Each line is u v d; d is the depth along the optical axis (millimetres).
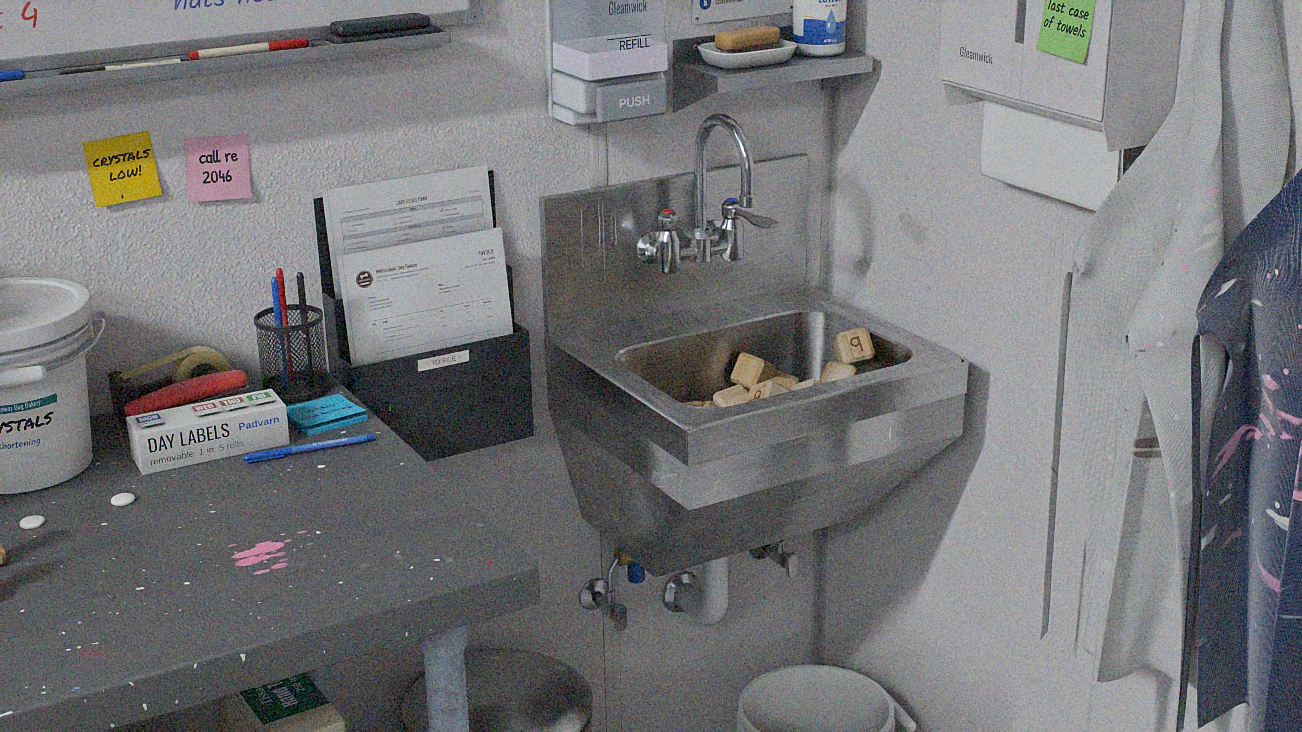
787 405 2021
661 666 2560
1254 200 1708
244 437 1839
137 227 1932
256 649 1468
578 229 2218
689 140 2281
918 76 2204
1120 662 1922
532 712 2176
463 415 2133
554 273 2221
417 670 2331
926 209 2246
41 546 1646
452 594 1555
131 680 1417
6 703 1384
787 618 2664
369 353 2069
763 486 2044
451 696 1661
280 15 1925
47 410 1740
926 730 2496
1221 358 1720
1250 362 1728
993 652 2313
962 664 2382
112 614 1519
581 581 2429
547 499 2351
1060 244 2031
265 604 1531
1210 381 1719
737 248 2281
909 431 2140
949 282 2234
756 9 2264
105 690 1407
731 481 2015
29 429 1734
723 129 2303
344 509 1712
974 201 2156
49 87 1758
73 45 1820
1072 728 2196
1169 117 1761
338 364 2074
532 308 2239
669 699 2591
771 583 2622
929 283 2272
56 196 1875
